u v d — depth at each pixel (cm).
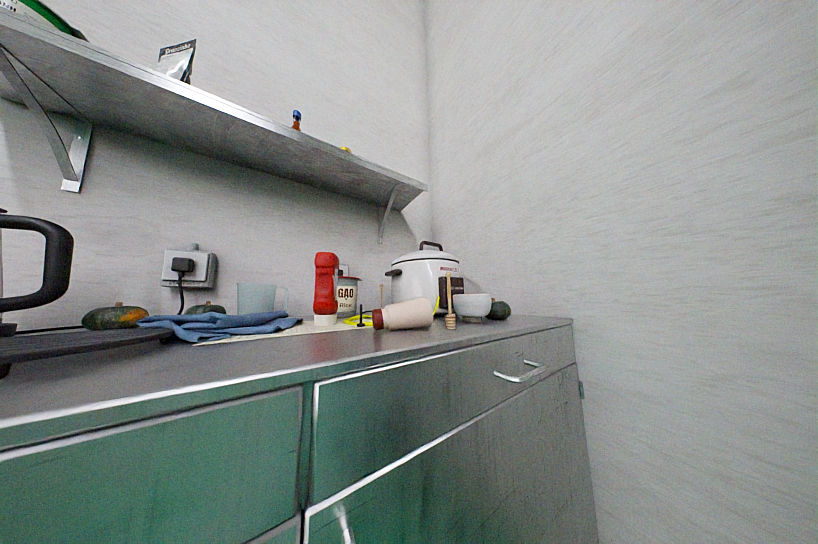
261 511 12.7
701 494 32.8
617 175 43.5
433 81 110.9
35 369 14.9
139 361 16.6
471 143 82.8
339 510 15.2
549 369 37.9
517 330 32.8
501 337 29.9
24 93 35.5
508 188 66.7
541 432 33.6
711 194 33.3
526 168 61.6
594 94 47.7
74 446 9.3
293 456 14.0
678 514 34.7
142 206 49.1
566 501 35.7
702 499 32.7
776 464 27.9
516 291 62.6
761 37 30.2
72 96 39.9
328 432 15.4
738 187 31.3
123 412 10.1
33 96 36.1
